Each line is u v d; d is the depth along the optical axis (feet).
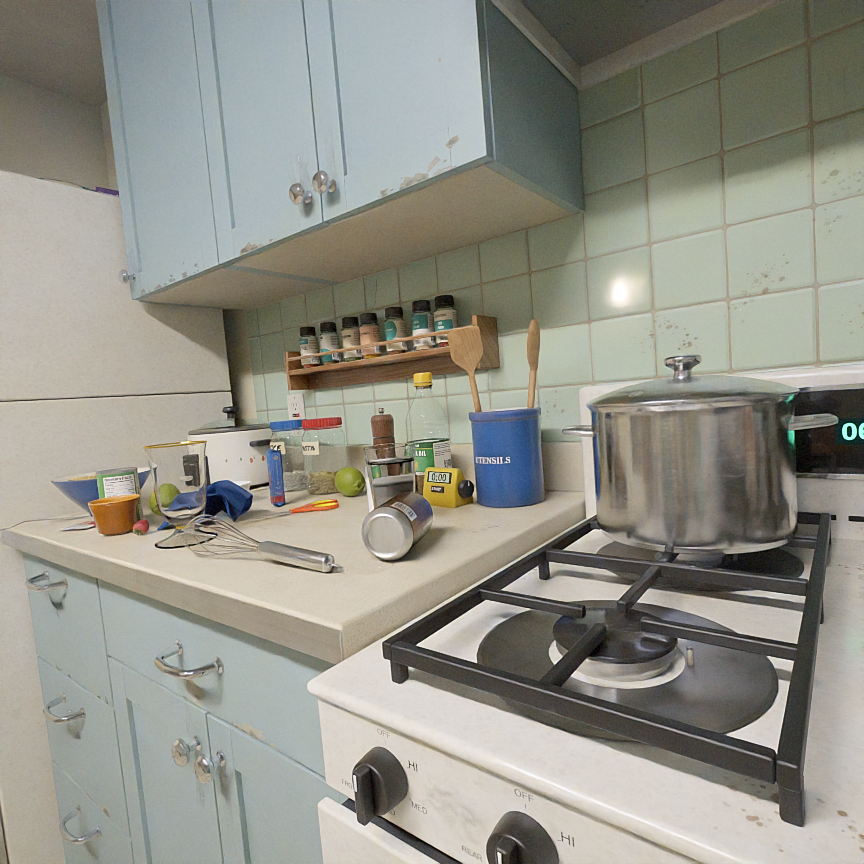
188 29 3.428
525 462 2.876
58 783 3.766
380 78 2.552
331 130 2.749
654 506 1.849
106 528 2.977
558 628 1.446
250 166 3.230
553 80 2.735
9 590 3.708
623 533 1.963
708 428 1.745
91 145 6.465
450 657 1.236
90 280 4.144
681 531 1.806
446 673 1.222
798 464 2.277
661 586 1.850
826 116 2.341
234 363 5.354
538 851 0.987
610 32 2.652
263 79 3.072
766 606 1.635
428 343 3.631
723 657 1.353
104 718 3.057
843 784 0.918
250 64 3.128
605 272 2.999
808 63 2.359
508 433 2.853
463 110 2.265
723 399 1.714
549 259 3.193
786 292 2.497
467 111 2.254
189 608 2.072
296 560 2.060
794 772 0.812
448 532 2.481
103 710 3.053
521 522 2.555
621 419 1.914
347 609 1.647
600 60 2.860
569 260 3.119
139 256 4.191
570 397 3.205
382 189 2.584
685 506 1.792
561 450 3.210
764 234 2.525
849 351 2.379
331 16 2.686
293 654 1.845
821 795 0.898
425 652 1.270
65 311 4.007
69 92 6.208
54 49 5.485
